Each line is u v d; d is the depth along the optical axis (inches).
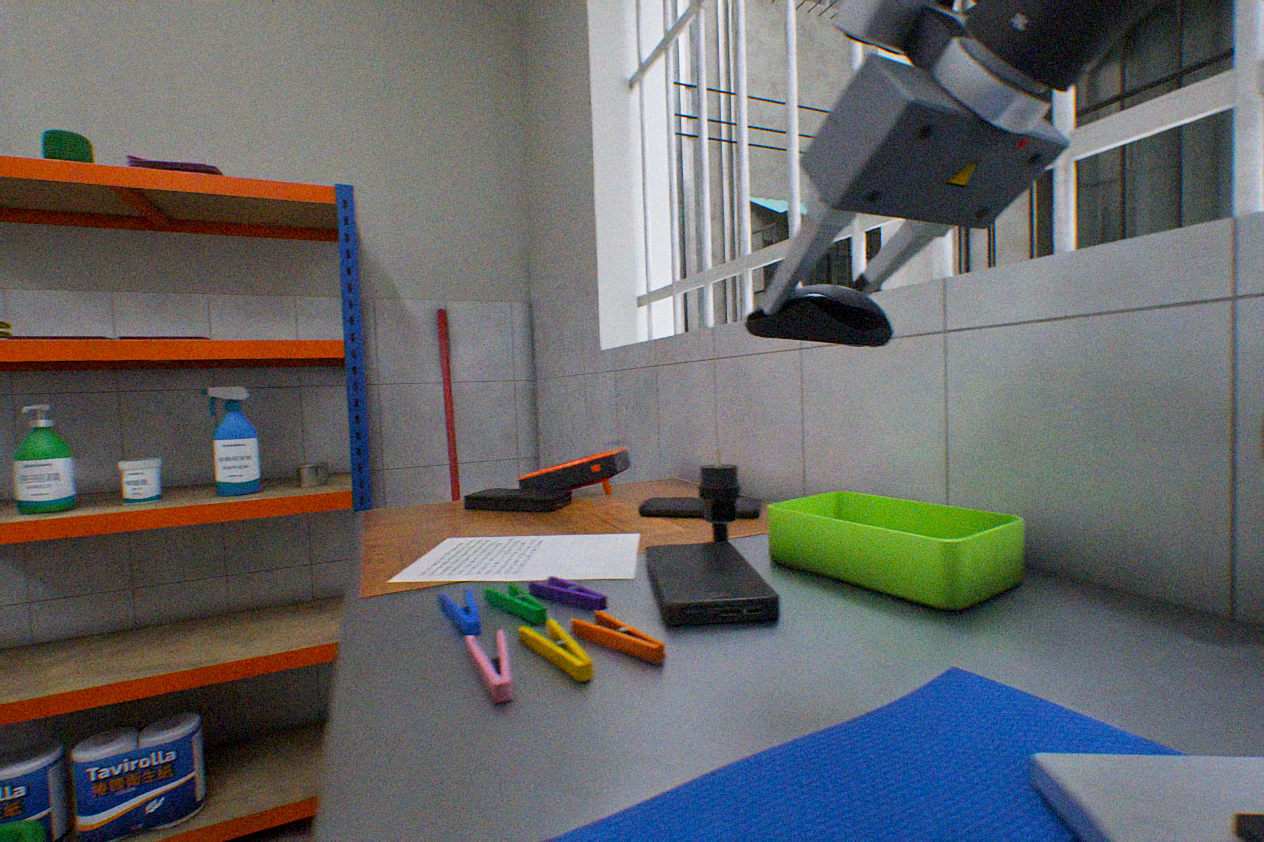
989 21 10.28
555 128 62.03
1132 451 16.46
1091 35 9.72
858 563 17.50
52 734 56.76
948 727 10.38
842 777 9.18
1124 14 9.53
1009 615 15.25
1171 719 10.45
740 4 38.13
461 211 70.89
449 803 8.98
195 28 59.98
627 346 47.82
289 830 54.70
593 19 52.26
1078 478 17.75
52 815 47.55
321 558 65.72
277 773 56.90
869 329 13.91
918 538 15.90
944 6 12.22
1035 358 18.71
